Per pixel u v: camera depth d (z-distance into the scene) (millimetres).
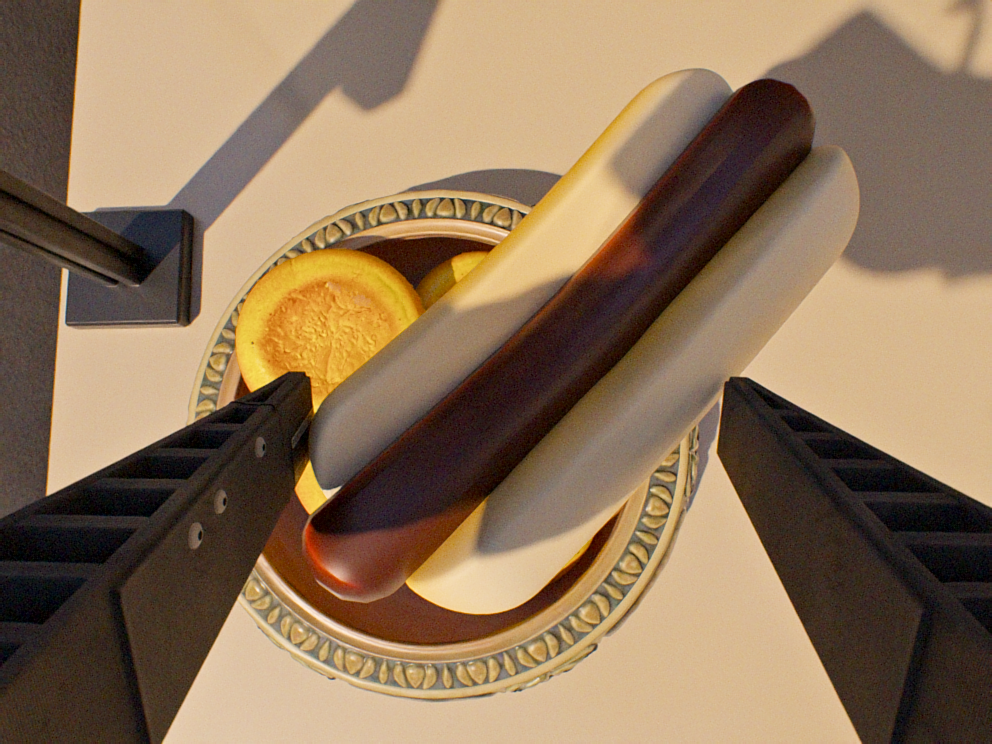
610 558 287
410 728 342
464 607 139
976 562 91
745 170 159
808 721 333
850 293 358
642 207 165
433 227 310
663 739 335
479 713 341
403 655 287
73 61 867
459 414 149
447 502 142
